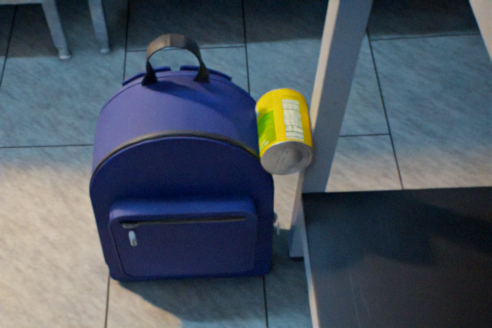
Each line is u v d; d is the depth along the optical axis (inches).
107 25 58.96
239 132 34.69
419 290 35.51
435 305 34.97
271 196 37.67
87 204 51.29
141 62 60.01
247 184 36.48
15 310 46.42
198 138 33.18
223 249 40.06
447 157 51.83
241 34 61.34
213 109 34.59
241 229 38.18
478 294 35.20
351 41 29.48
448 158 51.77
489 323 34.25
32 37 62.72
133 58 60.36
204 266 41.97
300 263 47.22
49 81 59.26
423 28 60.24
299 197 40.55
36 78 59.57
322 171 37.84
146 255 40.58
